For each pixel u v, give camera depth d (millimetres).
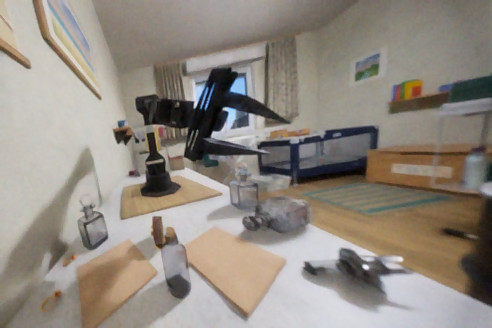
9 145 257
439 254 794
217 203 428
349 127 2051
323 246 221
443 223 980
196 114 213
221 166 2479
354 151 2020
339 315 142
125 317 175
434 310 134
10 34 298
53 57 456
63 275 260
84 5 953
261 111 155
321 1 1672
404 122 1615
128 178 1126
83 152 552
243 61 2202
